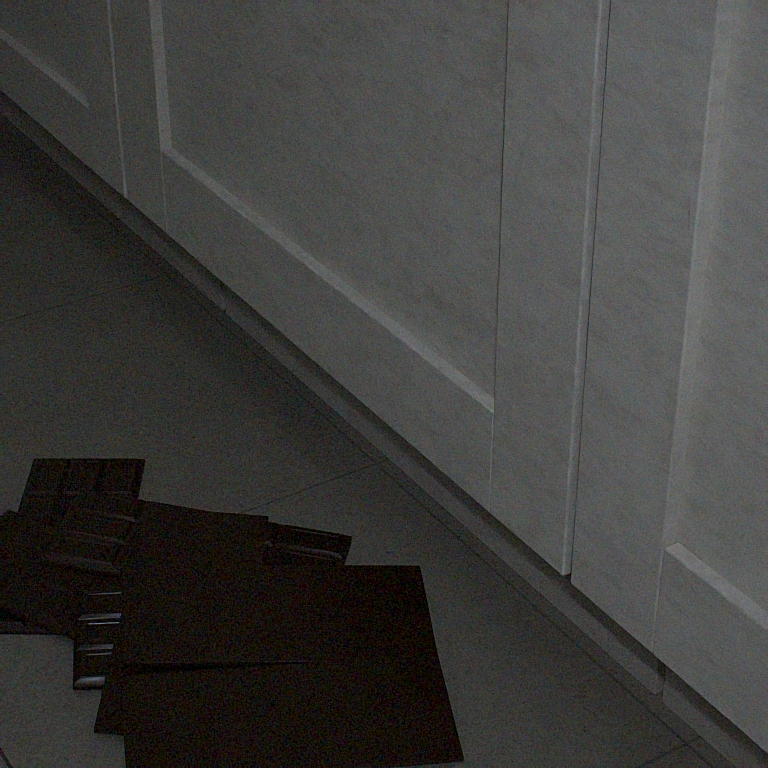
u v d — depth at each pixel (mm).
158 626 937
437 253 868
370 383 957
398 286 913
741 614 724
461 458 893
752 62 632
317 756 879
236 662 925
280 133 980
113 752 895
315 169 956
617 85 692
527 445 832
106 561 1000
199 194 1085
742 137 649
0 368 1219
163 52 1086
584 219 738
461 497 1053
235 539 1008
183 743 879
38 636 973
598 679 942
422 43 823
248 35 979
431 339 899
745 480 708
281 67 955
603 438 774
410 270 897
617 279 730
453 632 976
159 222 1155
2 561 1003
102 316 1281
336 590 976
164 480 1102
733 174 659
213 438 1143
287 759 876
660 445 738
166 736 882
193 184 1088
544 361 797
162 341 1250
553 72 726
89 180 1453
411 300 906
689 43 647
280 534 1040
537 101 742
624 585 794
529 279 788
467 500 1048
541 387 806
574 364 777
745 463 705
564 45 714
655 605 778
